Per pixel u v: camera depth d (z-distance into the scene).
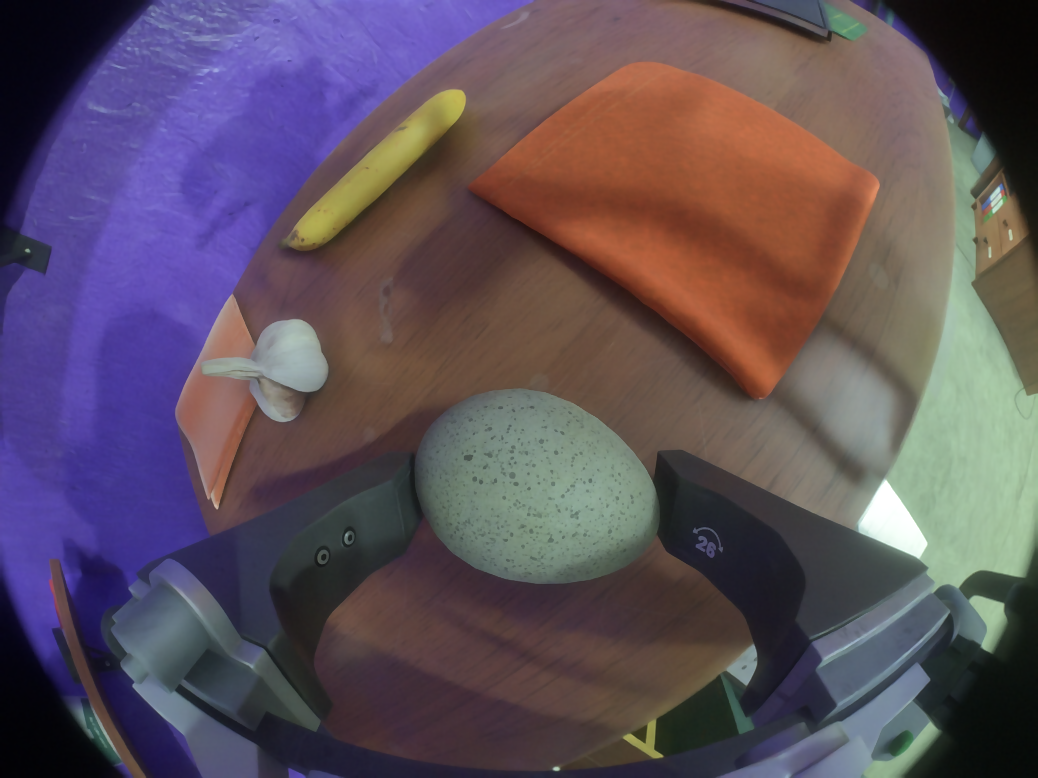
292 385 0.149
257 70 0.133
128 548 0.271
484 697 0.127
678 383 0.124
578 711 0.113
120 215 0.120
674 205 0.128
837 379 0.101
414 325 0.166
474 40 0.208
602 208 0.138
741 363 0.106
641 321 0.132
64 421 0.137
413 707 0.137
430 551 0.146
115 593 0.225
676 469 0.090
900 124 0.076
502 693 0.125
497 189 0.158
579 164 0.145
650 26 0.152
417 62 0.224
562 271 0.145
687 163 0.128
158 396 0.248
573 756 0.108
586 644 0.119
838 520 0.093
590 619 0.121
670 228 0.127
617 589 0.119
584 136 0.147
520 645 0.127
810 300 0.102
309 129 0.213
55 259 0.075
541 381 0.141
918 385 0.083
